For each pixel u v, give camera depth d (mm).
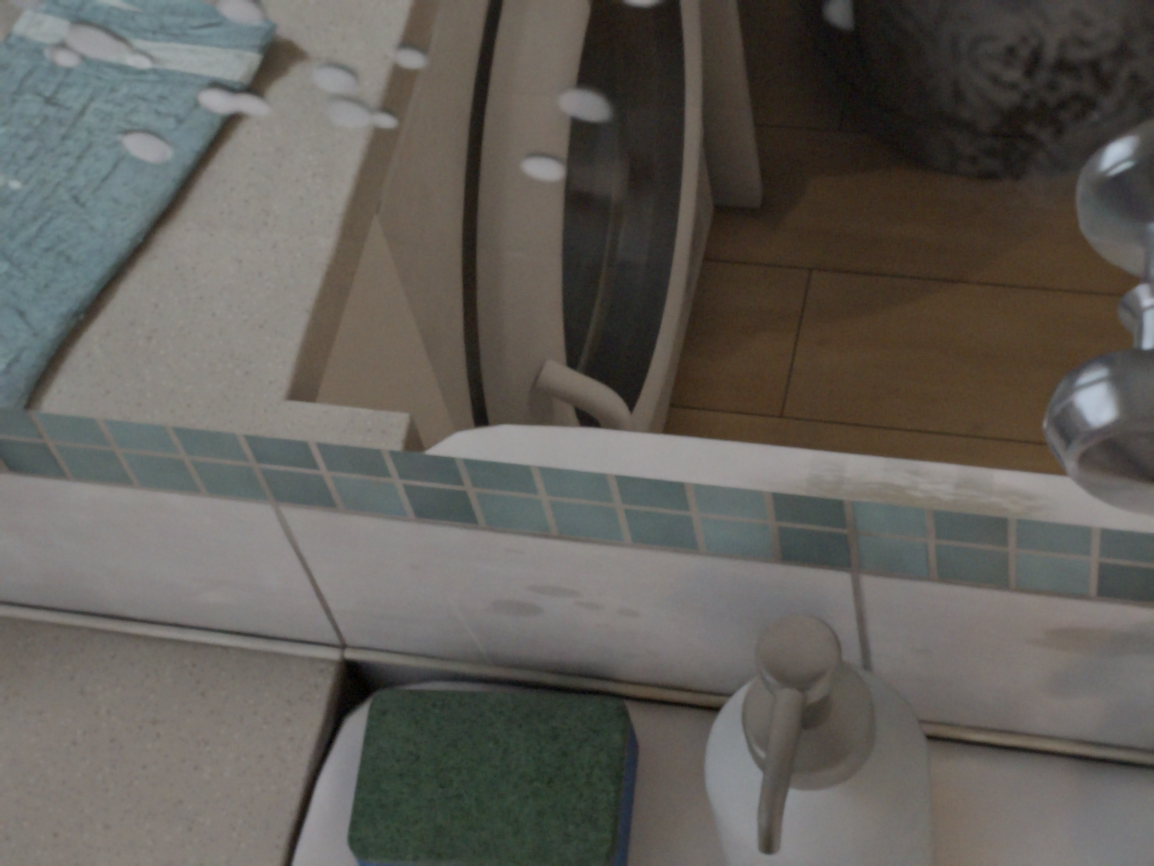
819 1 323
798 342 394
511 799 844
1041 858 838
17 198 407
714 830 861
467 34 345
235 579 890
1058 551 744
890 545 763
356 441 454
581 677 897
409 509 812
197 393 452
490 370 422
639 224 375
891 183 353
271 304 419
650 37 337
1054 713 840
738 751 766
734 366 404
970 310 376
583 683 895
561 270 391
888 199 357
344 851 879
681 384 412
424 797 850
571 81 349
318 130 372
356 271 404
